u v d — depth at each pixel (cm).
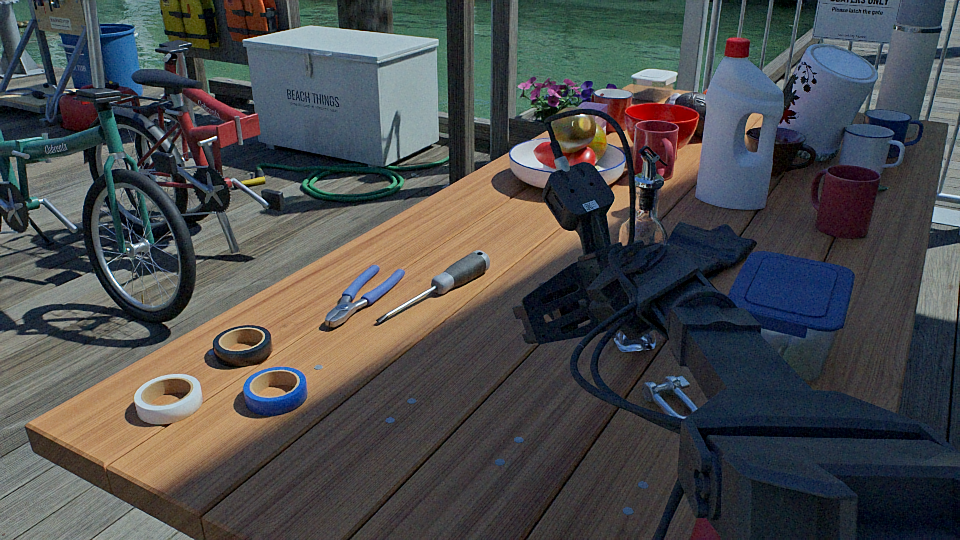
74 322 254.1
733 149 133.4
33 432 83.0
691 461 31.5
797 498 25.5
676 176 152.9
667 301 53.2
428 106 404.3
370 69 363.0
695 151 167.0
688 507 72.2
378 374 92.5
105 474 78.1
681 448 33.3
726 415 33.2
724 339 44.0
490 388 89.2
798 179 151.3
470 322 102.4
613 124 58.6
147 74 276.0
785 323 86.9
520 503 72.6
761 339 44.1
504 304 106.8
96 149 308.4
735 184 135.5
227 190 280.0
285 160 400.6
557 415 84.6
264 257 297.4
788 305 89.3
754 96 128.8
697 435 31.7
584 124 142.3
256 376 87.9
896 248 122.9
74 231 273.6
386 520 70.7
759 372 39.3
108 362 232.7
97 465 78.2
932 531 25.1
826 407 33.9
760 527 25.6
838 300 90.7
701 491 30.4
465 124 347.3
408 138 395.1
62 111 445.1
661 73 205.9
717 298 48.9
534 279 113.4
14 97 469.5
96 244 256.2
